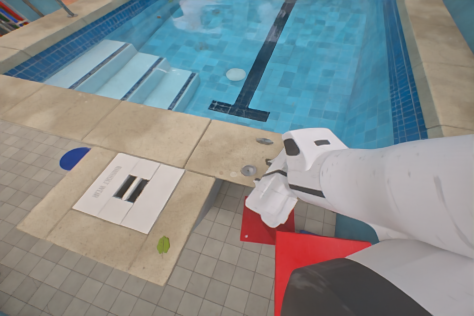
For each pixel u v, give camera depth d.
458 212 0.053
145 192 0.412
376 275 0.061
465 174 0.053
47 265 0.982
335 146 0.149
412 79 0.700
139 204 0.397
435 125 0.523
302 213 1.106
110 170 0.444
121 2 1.091
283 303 0.070
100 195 0.410
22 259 0.999
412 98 0.662
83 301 0.897
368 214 0.091
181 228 0.368
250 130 0.504
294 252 0.440
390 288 0.055
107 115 0.551
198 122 0.523
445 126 0.500
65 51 0.927
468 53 0.687
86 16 0.943
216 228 1.068
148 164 0.451
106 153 0.470
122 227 0.374
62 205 0.398
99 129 0.515
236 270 0.955
